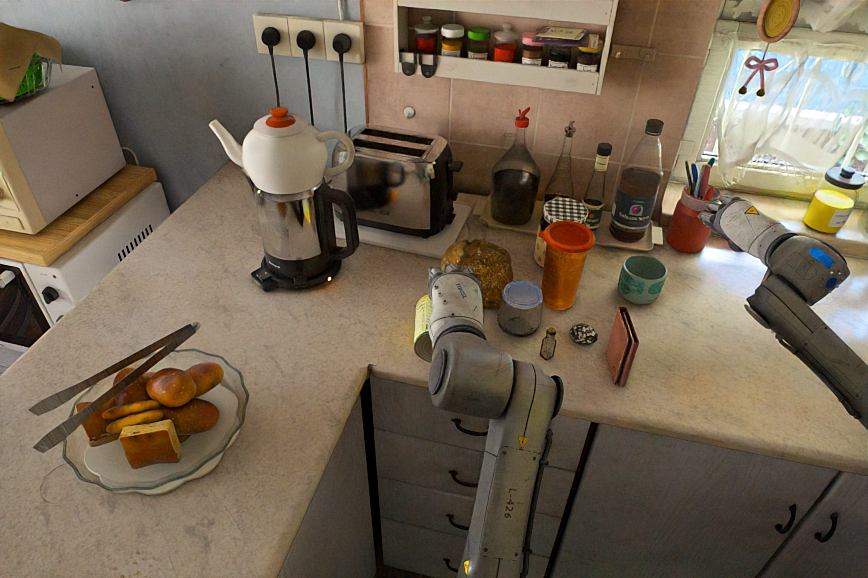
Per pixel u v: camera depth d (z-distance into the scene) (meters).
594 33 1.209
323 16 1.322
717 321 1.159
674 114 1.270
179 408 0.870
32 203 1.353
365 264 1.275
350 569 1.285
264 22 1.337
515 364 0.657
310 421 0.960
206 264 1.265
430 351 1.046
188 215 1.406
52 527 0.812
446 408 0.638
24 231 1.375
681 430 0.968
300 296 1.192
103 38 1.489
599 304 1.191
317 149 1.060
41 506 0.835
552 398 0.655
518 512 0.635
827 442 0.945
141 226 1.607
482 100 1.355
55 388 1.000
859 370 0.850
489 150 1.427
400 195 1.269
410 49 1.322
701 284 1.246
